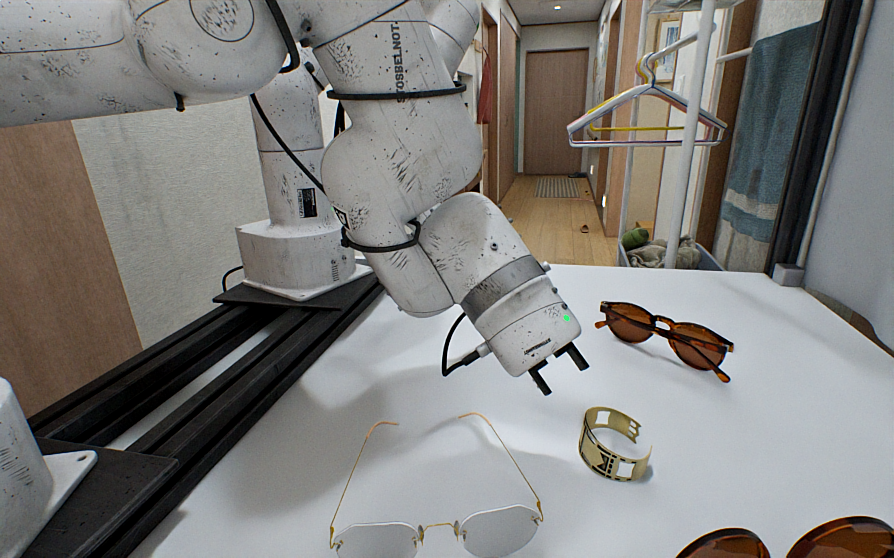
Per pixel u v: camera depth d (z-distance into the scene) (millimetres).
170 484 319
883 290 529
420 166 312
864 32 641
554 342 352
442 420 401
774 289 654
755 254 1168
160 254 876
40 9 276
